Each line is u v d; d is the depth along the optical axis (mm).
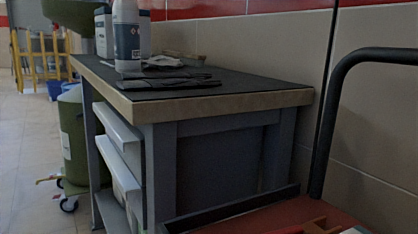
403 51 374
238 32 840
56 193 1833
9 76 6381
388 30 480
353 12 529
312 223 422
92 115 1363
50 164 2229
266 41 740
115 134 562
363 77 526
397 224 501
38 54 4657
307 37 626
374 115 516
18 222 1543
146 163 528
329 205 501
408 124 469
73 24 1444
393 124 489
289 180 722
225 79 682
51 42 6344
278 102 579
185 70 833
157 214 525
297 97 602
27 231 1477
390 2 473
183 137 564
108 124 618
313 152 555
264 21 739
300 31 641
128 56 699
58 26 8058
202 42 1032
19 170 2117
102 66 860
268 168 676
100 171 1637
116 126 601
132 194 622
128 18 676
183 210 611
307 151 661
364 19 513
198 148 589
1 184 1916
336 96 469
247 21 798
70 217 1600
